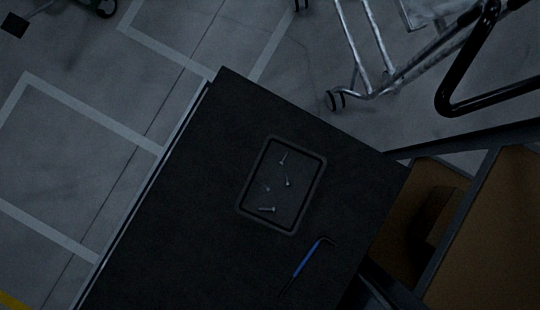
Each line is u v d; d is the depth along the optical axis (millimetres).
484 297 646
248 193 668
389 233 1049
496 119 1617
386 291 788
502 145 663
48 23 1664
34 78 1647
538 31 1639
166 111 1634
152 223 671
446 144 906
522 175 659
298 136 677
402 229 1050
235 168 675
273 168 670
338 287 660
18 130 1635
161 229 670
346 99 1629
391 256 1045
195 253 666
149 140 1625
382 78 1633
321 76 1637
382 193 670
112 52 1653
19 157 1628
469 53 604
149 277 665
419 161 1061
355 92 1417
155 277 665
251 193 668
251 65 1643
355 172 672
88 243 1602
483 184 662
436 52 1638
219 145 678
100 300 663
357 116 1624
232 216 670
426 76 1632
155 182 675
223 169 675
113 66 1649
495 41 1638
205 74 1640
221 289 662
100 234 1604
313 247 657
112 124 1631
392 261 1044
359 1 1656
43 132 1634
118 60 1650
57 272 1596
